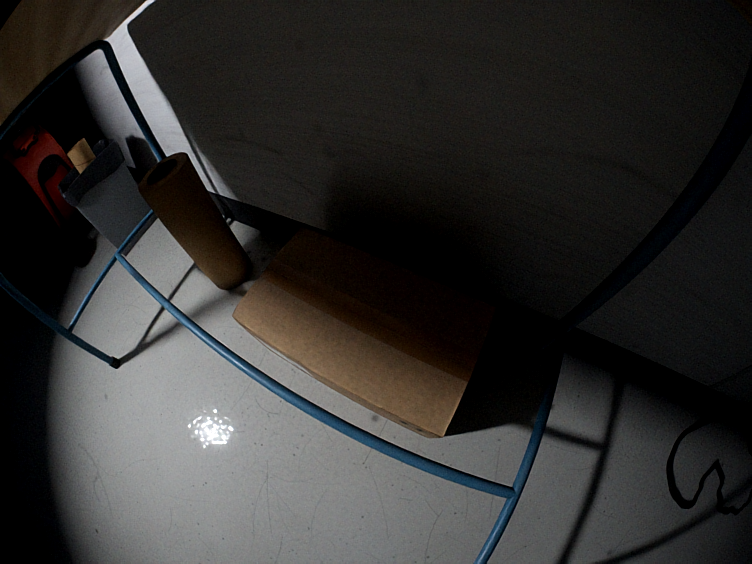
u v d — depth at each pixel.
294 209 0.665
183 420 0.528
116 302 0.703
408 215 0.511
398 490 0.471
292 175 0.558
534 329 0.609
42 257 0.879
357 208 0.559
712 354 0.335
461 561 0.375
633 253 0.238
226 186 0.722
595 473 0.442
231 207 0.813
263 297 0.492
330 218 0.629
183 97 0.464
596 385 0.556
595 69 0.182
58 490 0.281
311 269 0.521
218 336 0.649
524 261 0.465
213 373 0.597
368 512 0.446
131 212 0.770
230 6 0.250
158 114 0.552
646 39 0.119
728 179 0.149
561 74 0.209
